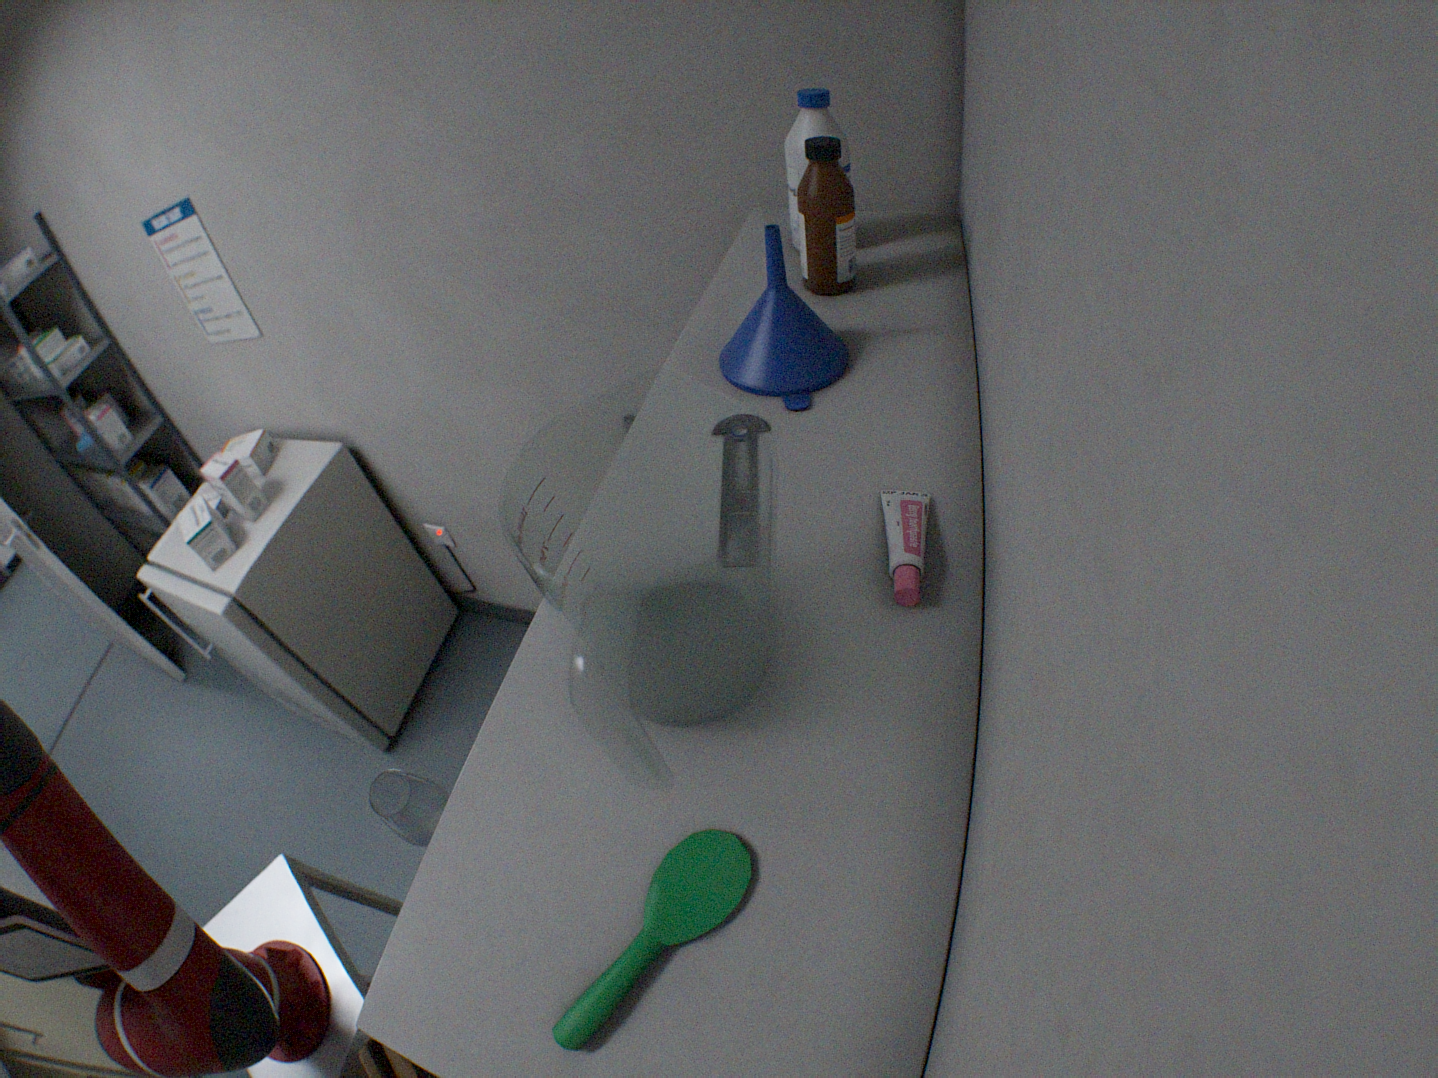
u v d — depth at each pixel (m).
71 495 2.114
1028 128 0.274
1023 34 0.257
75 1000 0.962
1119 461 0.154
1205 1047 0.054
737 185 0.818
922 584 0.374
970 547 0.386
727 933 0.264
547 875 0.293
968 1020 0.178
